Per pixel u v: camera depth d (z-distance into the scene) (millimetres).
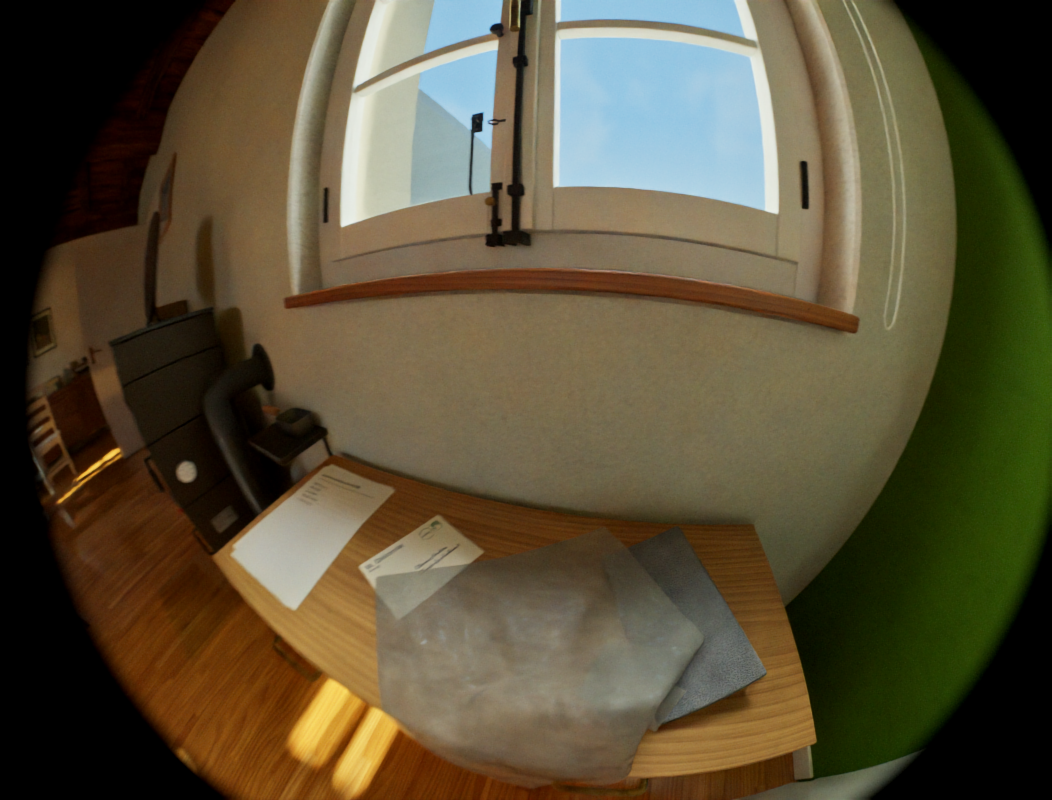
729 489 398
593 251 385
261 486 519
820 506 372
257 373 513
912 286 193
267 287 447
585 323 351
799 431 335
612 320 342
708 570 325
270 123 277
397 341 419
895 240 182
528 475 464
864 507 347
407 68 280
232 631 338
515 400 414
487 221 385
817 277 308
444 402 443
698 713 144
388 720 323
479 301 367
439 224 398
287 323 468
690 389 353
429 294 379
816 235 283
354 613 243
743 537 369
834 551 405
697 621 225
